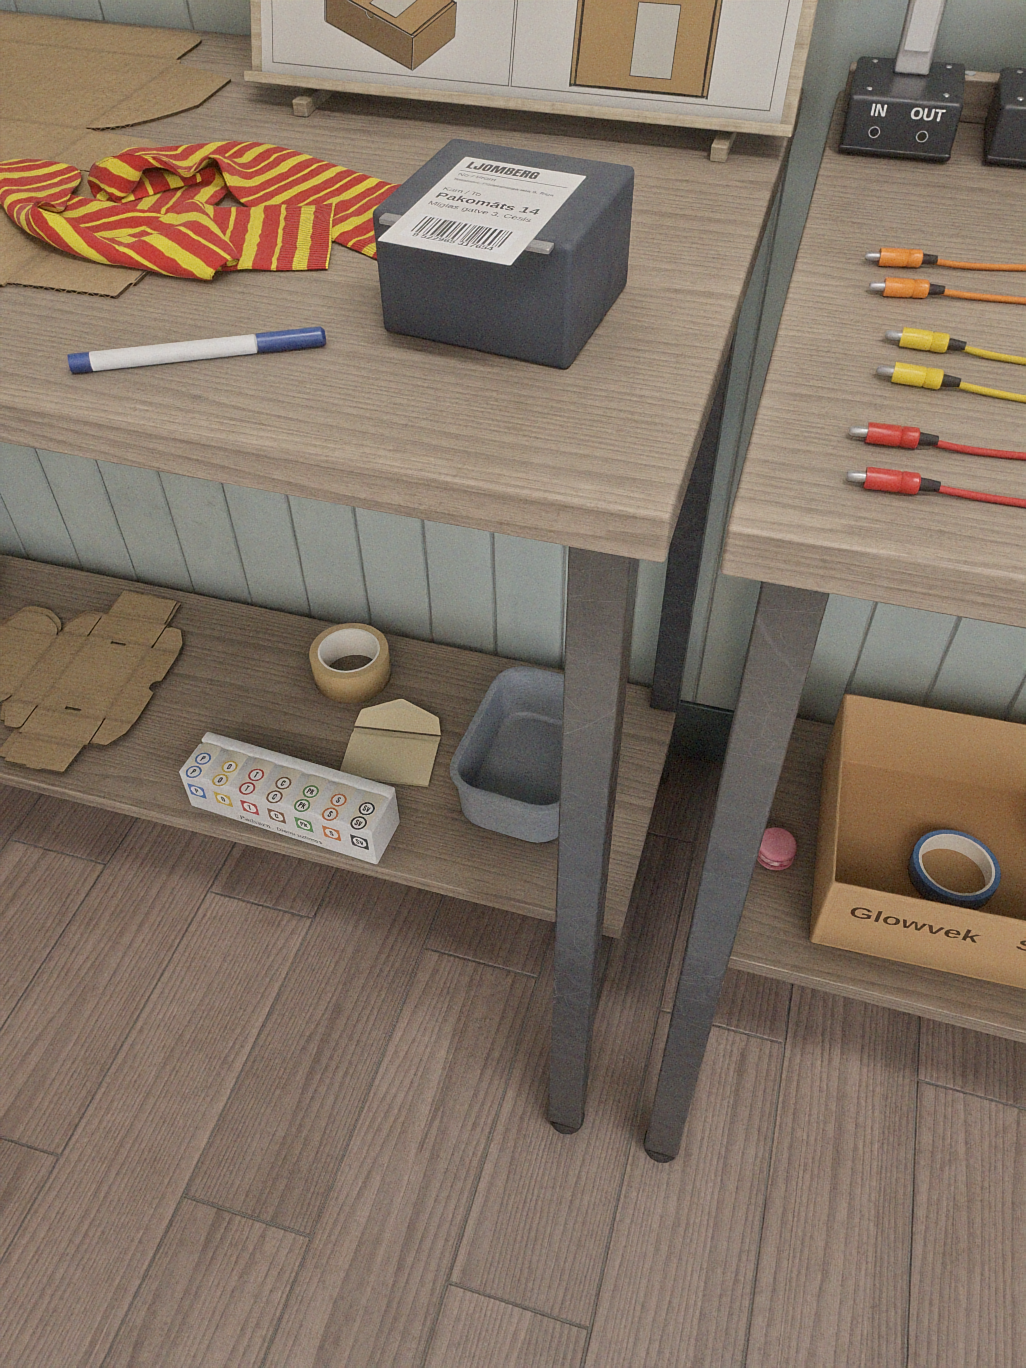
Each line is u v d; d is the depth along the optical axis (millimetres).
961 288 695
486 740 1368
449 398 617
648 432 593
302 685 1476
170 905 1431
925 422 596
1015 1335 1092
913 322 667
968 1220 1163
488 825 1301
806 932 1215
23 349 656
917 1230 1157
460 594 1492
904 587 533
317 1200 1182
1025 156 804
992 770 1322
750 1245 1148
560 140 860
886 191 791
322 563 1526
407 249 619
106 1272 1138
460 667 1496
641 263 723
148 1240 1157
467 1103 1251
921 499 551
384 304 651
